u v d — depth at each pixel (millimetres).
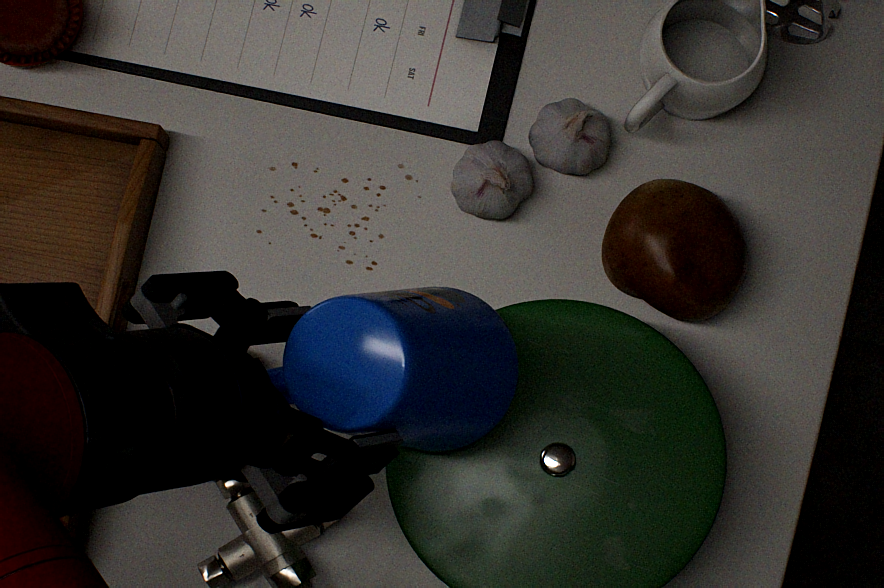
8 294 884
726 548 1342
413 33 1378
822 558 2073
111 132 1334
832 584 2069
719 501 1259
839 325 1358
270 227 1369
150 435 887
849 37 1380
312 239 1368
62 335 882
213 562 1320
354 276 1365
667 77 1290
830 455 2084
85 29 1381
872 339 2097
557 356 1269
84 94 1381
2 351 842
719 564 1340
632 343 1270
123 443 873
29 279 1358
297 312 1053
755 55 1351
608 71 1379
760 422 1351
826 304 1359
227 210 1371
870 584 2069
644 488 1258
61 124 1339
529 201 1369
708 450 1262
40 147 1368
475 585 1254
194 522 1347
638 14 1383
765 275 1362
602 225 1367
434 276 1364
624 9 1383
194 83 1378
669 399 1265
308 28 1379
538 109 1376
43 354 857
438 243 1367
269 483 957
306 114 1378
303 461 995
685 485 1259
